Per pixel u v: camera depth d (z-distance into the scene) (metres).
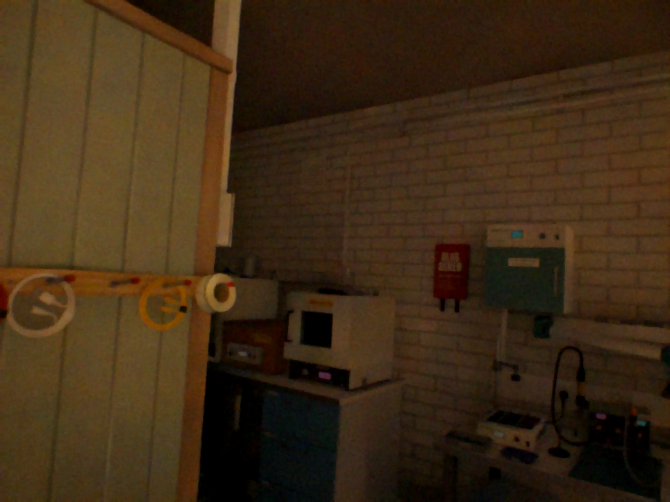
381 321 2.435
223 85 1.125
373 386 2.356
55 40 0.819
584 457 1.672
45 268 0.809
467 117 2.468
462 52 2.153
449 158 2.563
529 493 1.917
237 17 1.187
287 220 3.208
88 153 0.868
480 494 1.881
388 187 2.772
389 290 2.705
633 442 1.668
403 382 2.558
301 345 2.349
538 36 1.980
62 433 0.835
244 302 2.927
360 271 2.829
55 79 0.819
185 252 1.043
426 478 2.479
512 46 2.074
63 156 0.831
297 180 3.186
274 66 2.409
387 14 1.884
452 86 2.524
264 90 2.728
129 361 0.937
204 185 1.082
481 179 2.452
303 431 2.164
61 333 0.831
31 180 0.790
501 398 2.295
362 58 2.267
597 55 2.108
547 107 2.238
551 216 2.236
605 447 1.796
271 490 2.243
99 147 0.885
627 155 2.078
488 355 2.351
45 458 0.812
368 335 2.331
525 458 1.579
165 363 1.004
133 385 0.944
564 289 1.990
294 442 2.189
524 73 2.324
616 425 1.822
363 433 2.230
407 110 2.744
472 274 2.433
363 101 2.807
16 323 0.741
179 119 1.029
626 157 2.079
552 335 1.767
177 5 1.907
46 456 0.813
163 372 1.001
